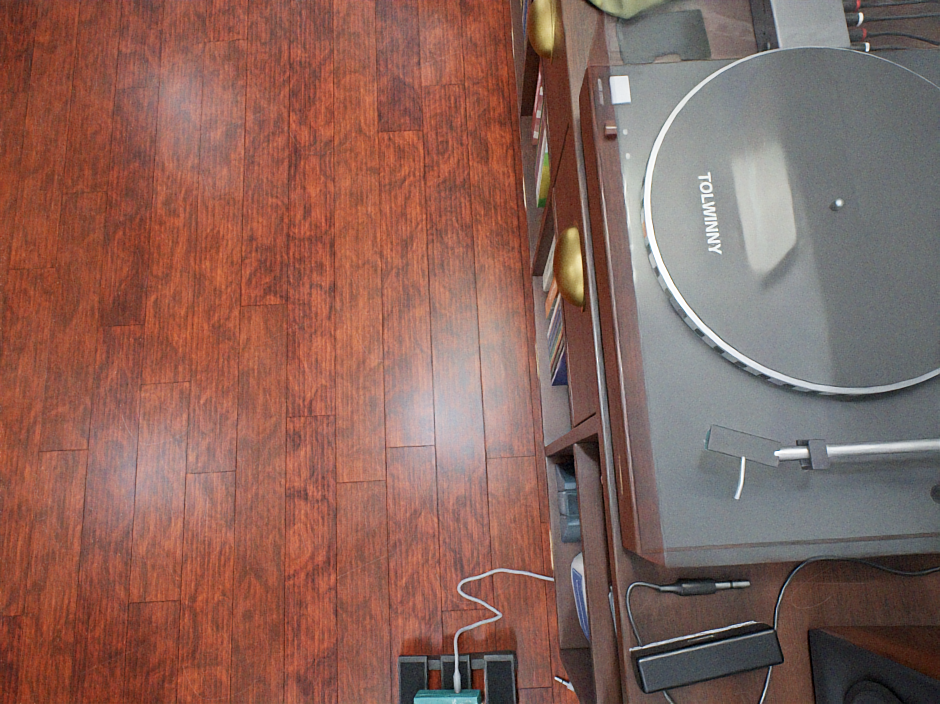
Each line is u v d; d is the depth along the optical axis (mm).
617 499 531
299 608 1251
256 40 1525
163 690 1221
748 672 502
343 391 1342
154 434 1326
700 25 620
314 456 1314
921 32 624
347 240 1414
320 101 1488
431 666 1187
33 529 1287
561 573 1054
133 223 1427
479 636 1237
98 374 1354
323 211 1429
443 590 1256
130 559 1273
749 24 627
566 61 622
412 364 1353
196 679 1225
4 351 1366
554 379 1080
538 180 1149
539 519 1283
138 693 1220
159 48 1522
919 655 413
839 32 579
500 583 1258
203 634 1242
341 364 1354
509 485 1298
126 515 1291
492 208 1428
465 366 1351
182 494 1299
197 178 1449
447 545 1274
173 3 1549
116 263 1407
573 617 1039
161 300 1388
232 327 1374
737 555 521
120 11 1545
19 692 1222
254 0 1549
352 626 1243
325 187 1442
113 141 1471
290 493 1298
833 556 517
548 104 822
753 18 622
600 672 696
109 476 1308
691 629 509
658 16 623
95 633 1244
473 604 1250
